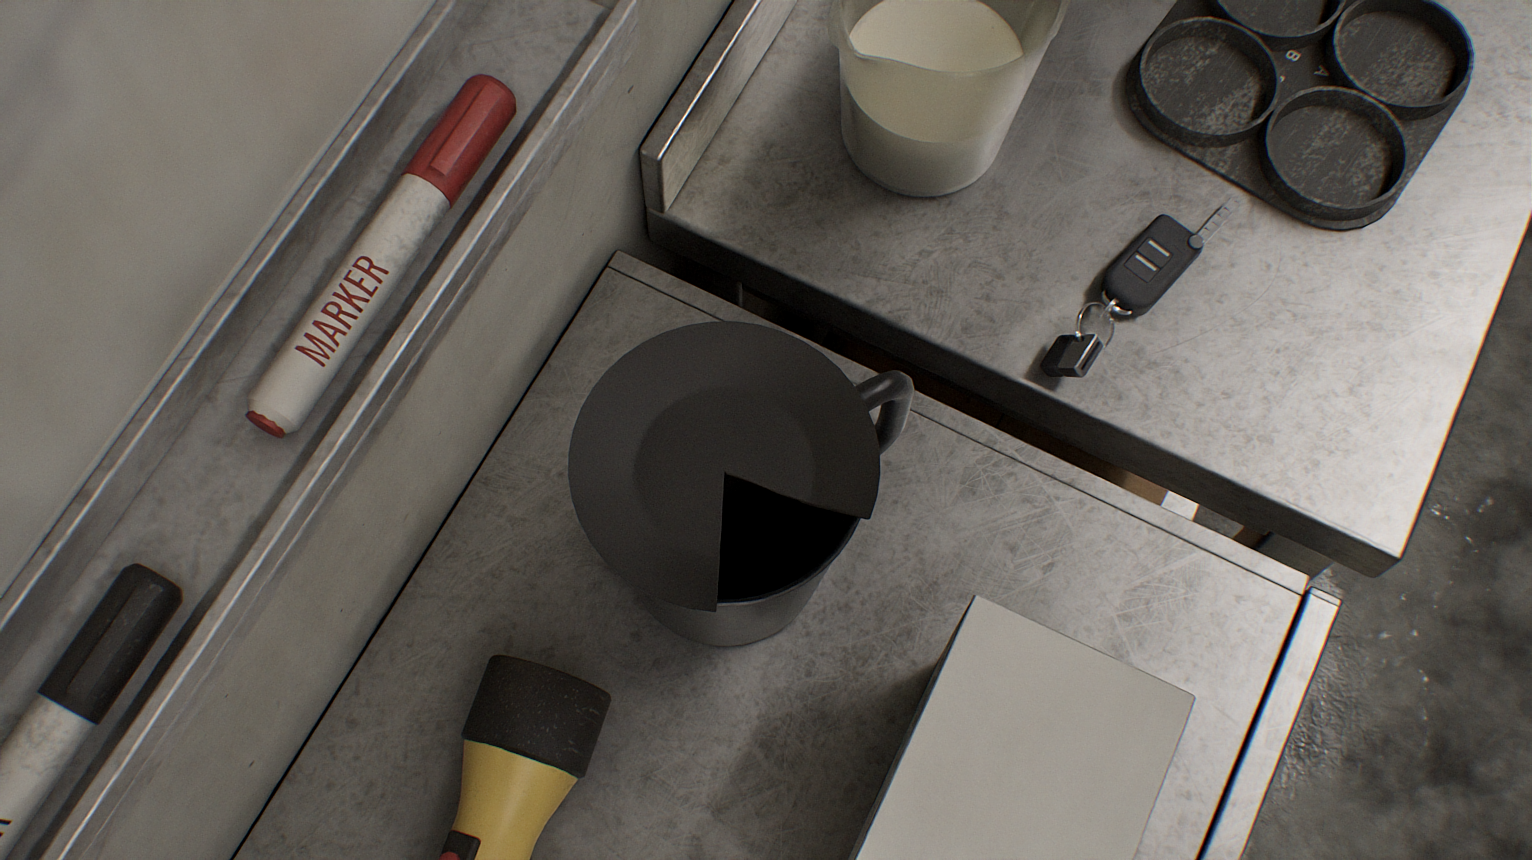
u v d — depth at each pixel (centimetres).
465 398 75.4
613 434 68.0
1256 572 79.3
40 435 41.6
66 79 36.1
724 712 76.5
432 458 74.9
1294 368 83.6
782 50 90.9
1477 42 91.5
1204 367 83.5
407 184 48.7
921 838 61.6
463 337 71.4
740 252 86.1
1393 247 86.3
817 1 92.2
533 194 51.3
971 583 79.0
